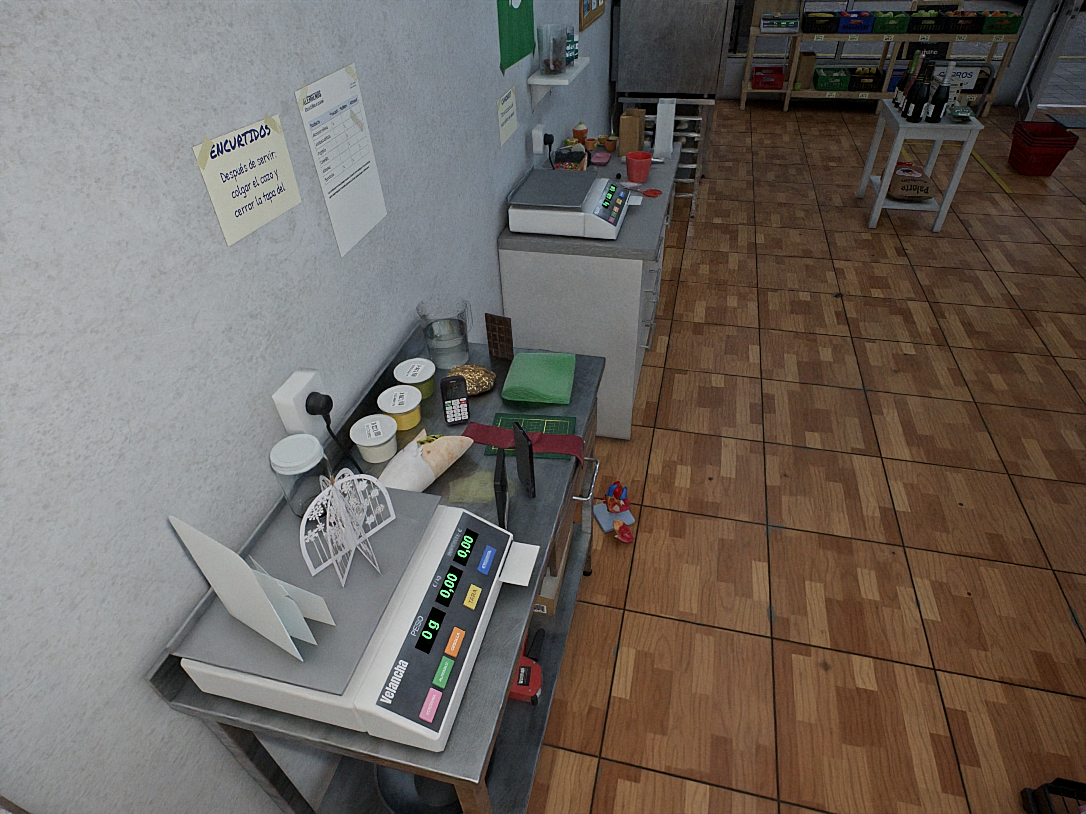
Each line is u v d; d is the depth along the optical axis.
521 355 1.483
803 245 3.933
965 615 1.890
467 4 1.630
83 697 0.767
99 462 0.747
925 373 2.847
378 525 0.963
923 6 6.533
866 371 2.873
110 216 0.720
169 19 0.763
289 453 0.920
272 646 0.819
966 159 3.718
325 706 0.796
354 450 1.284
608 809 1.514
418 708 0.797
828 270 3.660
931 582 1.984
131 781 0.858
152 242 0.780
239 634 0.834
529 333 2.333
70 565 0.727
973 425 2.560
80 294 0.697
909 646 1.818
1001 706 1.676
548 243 2.080
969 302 3.326
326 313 1.176
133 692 0.842
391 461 1.150
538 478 1.204
